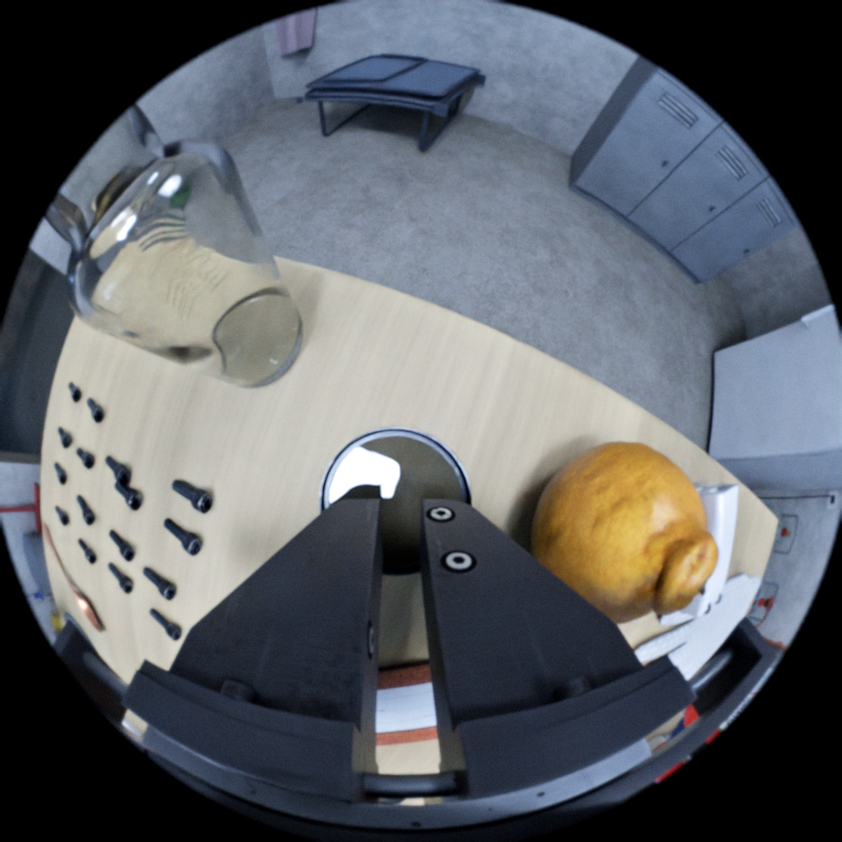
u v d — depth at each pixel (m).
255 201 0.890
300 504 0.118
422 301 0.132
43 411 0.669
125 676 0.083
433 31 0.448
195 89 0.390
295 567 0.061
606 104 0.602
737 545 0.143
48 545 0.084
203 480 0.114
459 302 0.918
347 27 0.396
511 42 0.432
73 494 0.099
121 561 0.101
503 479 0.127
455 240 0.942
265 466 0.118
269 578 0.056
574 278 0.978
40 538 0.423
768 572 0.588
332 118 0.976
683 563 0.052
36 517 0.445
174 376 0.116
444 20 0.346
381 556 0.094
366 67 0.627
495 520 0.125
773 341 0.576
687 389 1.001
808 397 0.361
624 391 0.954
